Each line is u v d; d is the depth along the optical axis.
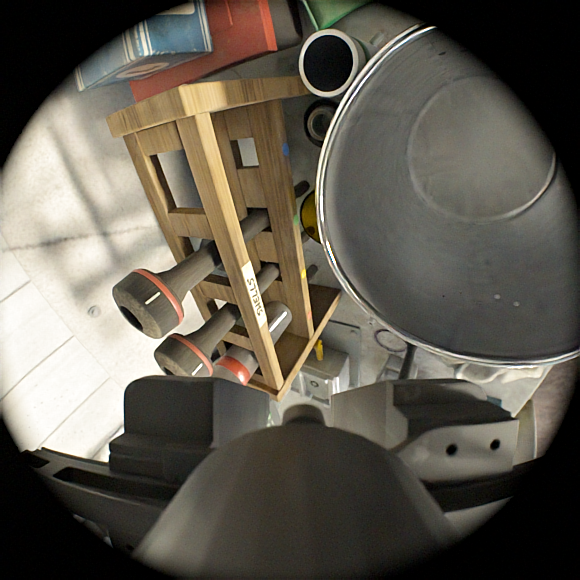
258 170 0.274
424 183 0.319
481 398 0.071
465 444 0.058
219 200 0.195
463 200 0.307
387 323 0.218
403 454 0.058
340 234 0.211
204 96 0.159
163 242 0.472
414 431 0.062
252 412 0.112
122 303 0.189
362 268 0.229
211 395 0.076
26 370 0.311
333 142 0.155
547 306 0.186
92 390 0.401
